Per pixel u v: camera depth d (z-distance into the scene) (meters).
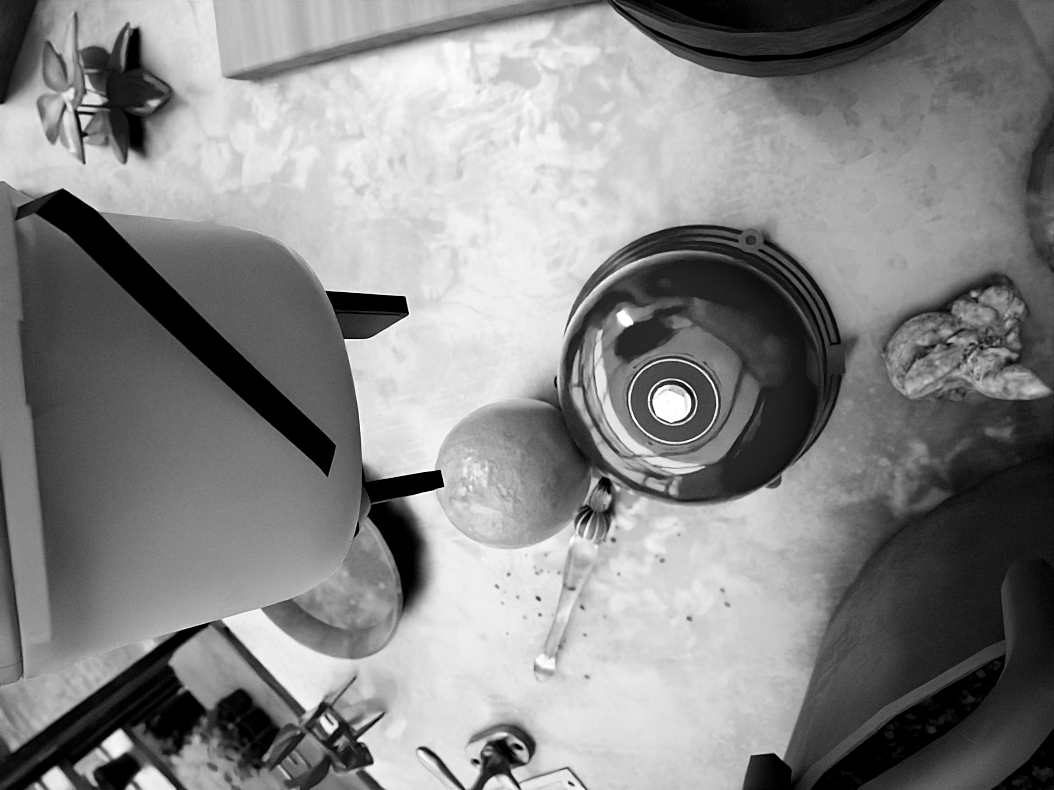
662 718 0.327
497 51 0.250
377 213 0.293
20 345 0.064
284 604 0.392
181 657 1.510
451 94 0.262
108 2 0.311
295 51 0.263
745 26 0.191
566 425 0.256
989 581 0.158
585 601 0.321
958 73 0.197
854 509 0.257
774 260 0.230
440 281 0.292
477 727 0.380
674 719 0.325
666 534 0.292
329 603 0.383
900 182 0.215
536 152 0.258
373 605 0.369
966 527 0.200
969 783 0.100
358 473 0.112
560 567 0.319
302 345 0.105
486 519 0.239
